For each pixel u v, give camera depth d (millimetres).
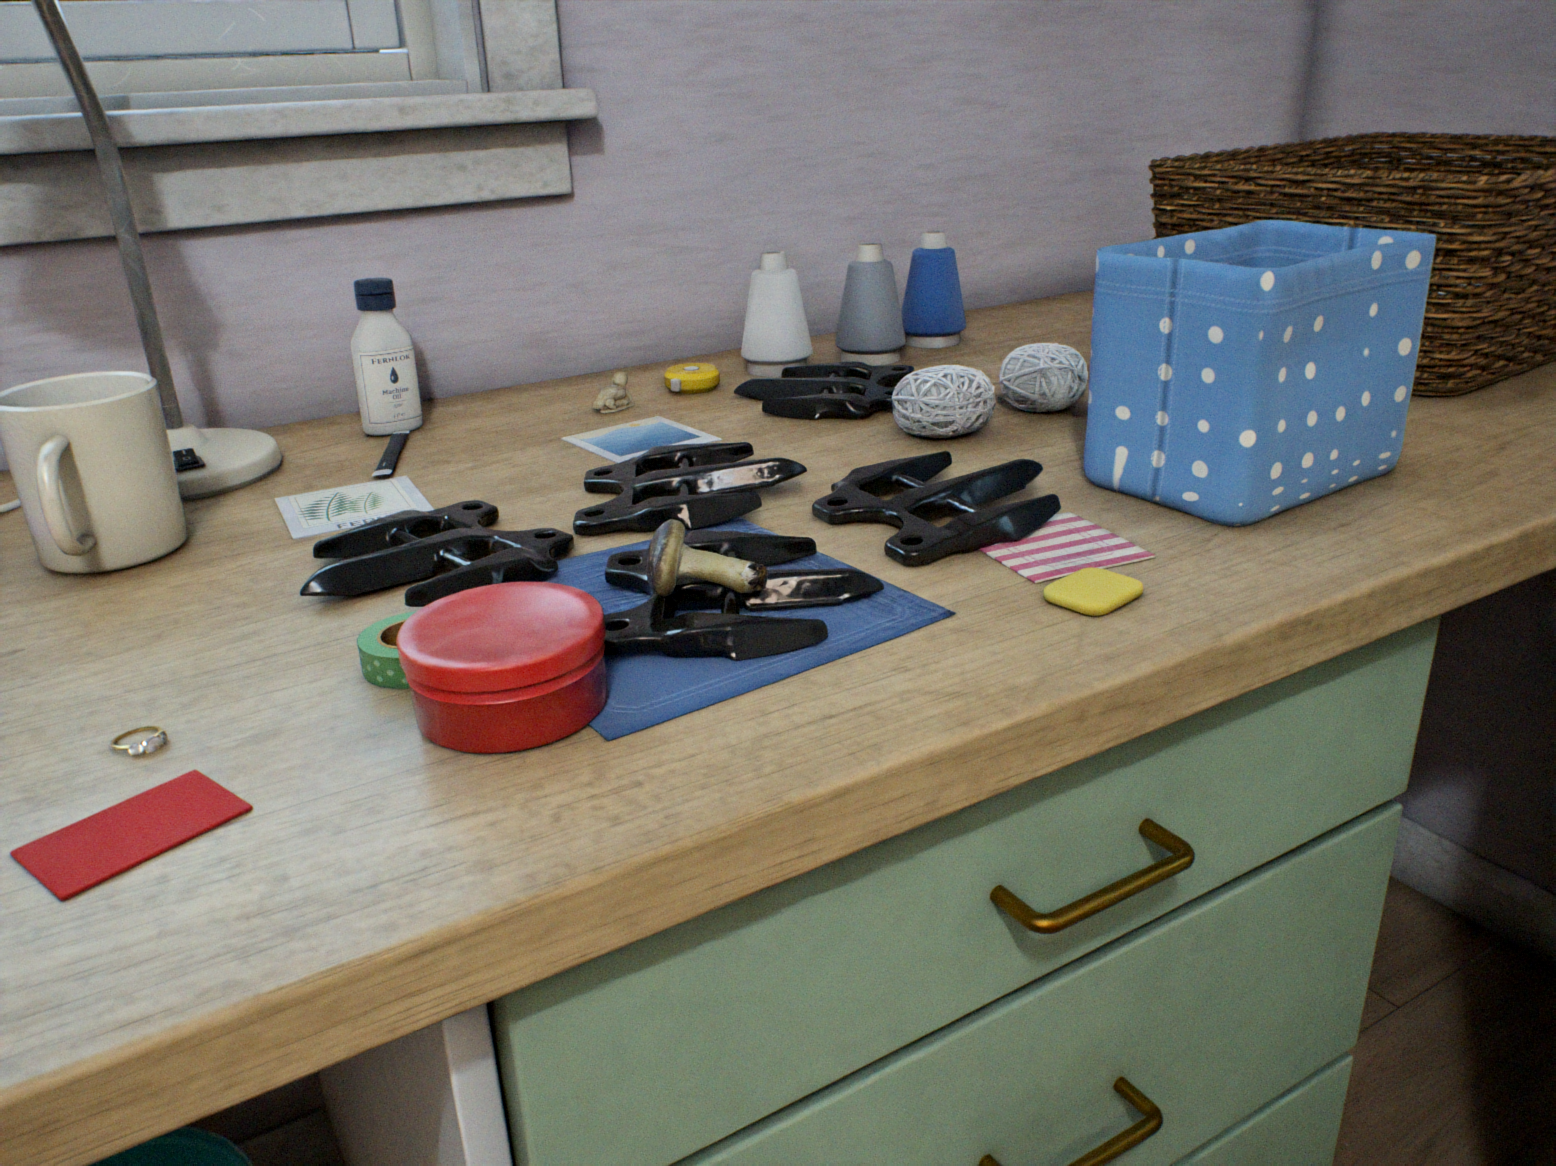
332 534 733
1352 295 691
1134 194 1364
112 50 902
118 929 400
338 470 850
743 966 501
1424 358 907
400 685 546
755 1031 517
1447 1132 1224
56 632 617
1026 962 602
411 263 983
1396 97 1364
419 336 1005
